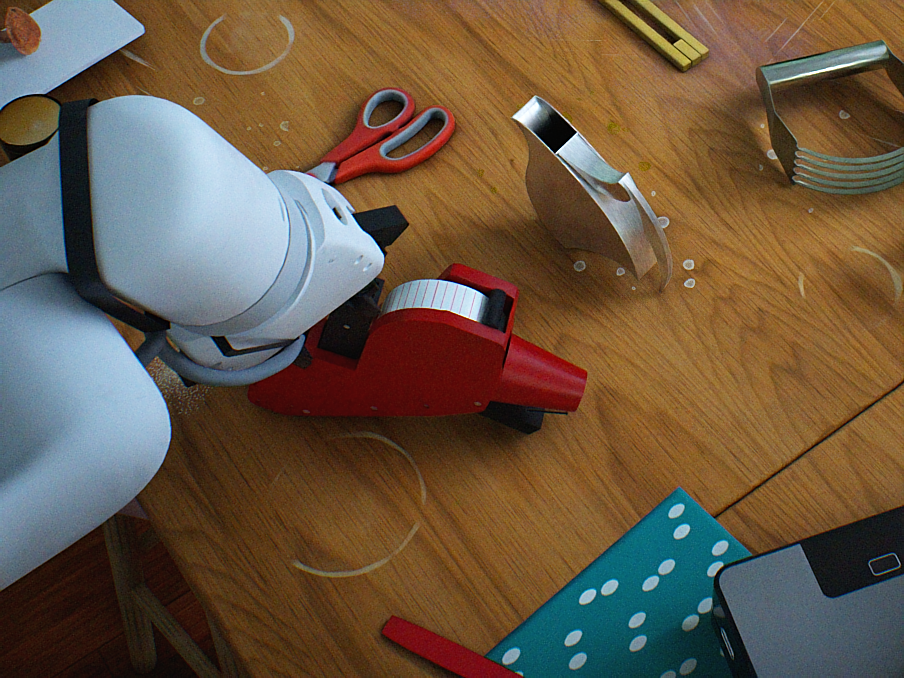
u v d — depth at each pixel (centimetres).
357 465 107.6
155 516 105.1
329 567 102.7
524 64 132.2
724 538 104.1
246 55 132.7
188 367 76.8
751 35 134.5
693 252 119.5
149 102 63.5
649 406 110.7
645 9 135.5
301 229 73.8
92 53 129.1
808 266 118.7
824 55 128.2
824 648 94.0
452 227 120.9
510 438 109.0
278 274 71.3
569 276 118.0
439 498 106.0
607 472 107.3
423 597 101.4
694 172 124.6
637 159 125.5
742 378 112.2
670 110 128.9
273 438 108.9
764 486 106.7
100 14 132.2
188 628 193.7
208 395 111.1
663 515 105.2
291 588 101.8
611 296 116.8
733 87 130.6
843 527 99.1
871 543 98.4
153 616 173.1
